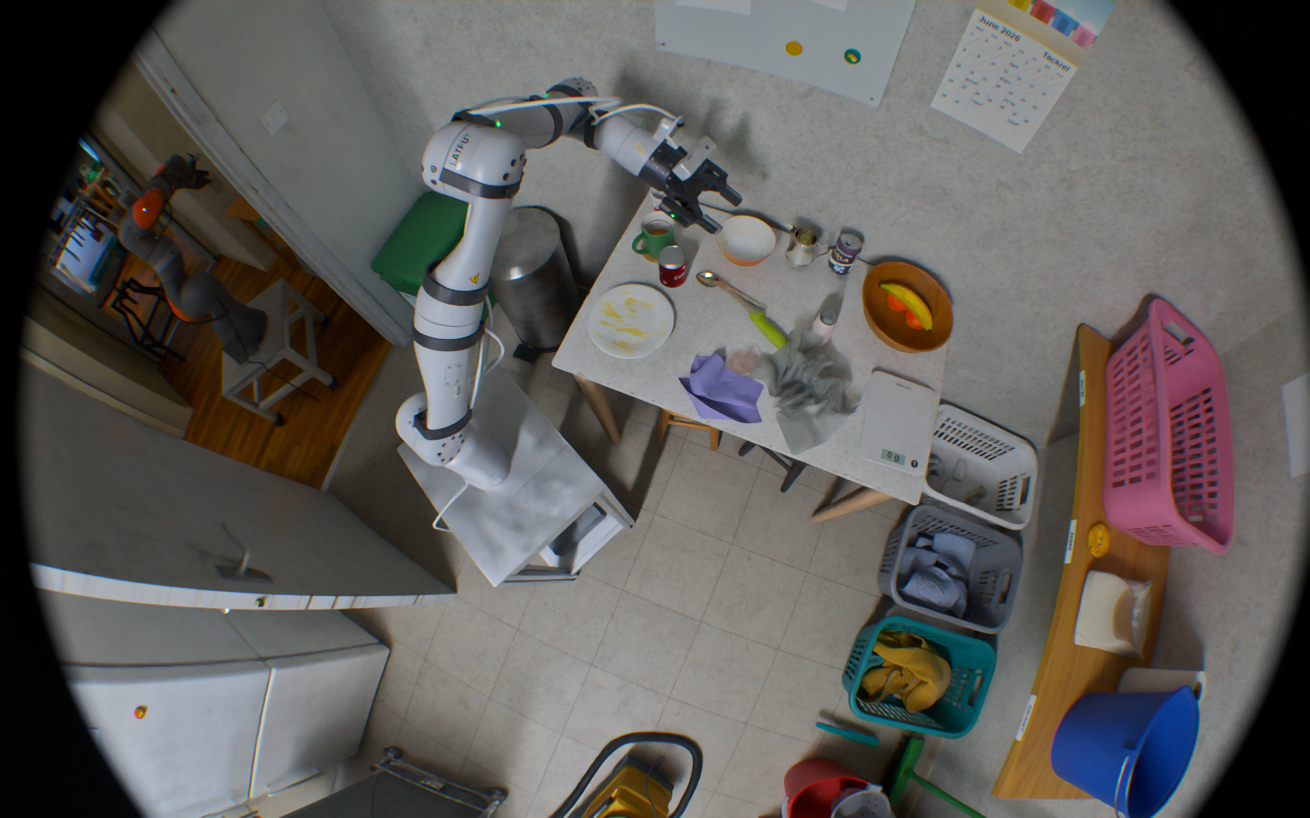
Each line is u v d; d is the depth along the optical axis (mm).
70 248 1849
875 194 956
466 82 1026
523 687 1513
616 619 1593
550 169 1306
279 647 997
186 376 1948
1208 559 578
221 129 695
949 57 569
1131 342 759
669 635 1575
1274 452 424
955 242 961
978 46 516
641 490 1734
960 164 766
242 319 1378
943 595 1389
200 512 714
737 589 1621
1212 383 647
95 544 323
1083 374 880
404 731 1436
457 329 554
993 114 620
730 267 1144
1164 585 698
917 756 1301
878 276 1064
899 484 974
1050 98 518
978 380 1397
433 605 1601
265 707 843
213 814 534
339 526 1414
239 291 2117
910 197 914
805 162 962
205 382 1927
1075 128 536
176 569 487
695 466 1759
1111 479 753
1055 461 1417
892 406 1010
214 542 670
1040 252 838
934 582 1415
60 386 437
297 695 981
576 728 1468
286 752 922
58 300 989
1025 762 615
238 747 714
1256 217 338
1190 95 299
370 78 1055
